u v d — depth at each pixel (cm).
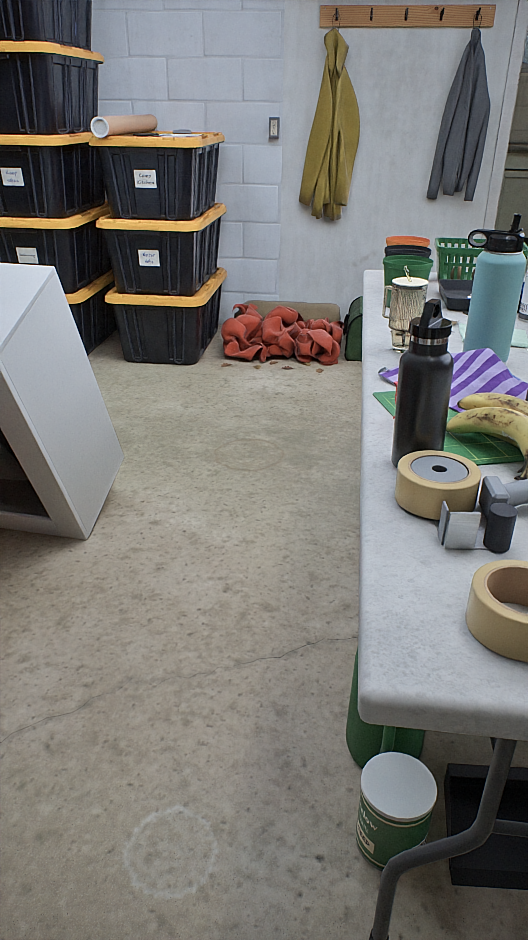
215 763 140.3
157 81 359.8
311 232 386.6
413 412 92.4
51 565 199.7
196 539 212.4
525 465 94.4
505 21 328.3
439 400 91.3
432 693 61.2
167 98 363.3
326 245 388.9
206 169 339.4
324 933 111.7
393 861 99.0
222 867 121.2
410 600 72.6
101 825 128.0
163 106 365.1
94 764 139.8
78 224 324.4
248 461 259.2
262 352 360.6
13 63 289.7
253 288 405.8
